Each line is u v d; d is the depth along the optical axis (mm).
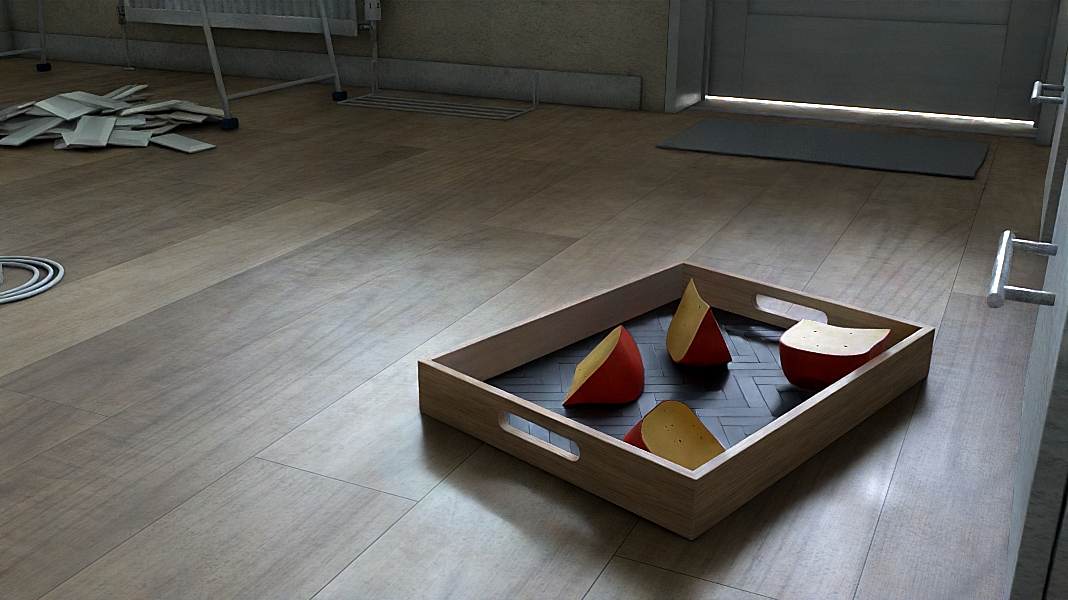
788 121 2671
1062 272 698
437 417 1096
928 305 1428
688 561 864
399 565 857
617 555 872
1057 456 609
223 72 3370
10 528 906
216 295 1453
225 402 1139
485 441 1050
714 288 1377
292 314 1386
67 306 1411
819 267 1579
